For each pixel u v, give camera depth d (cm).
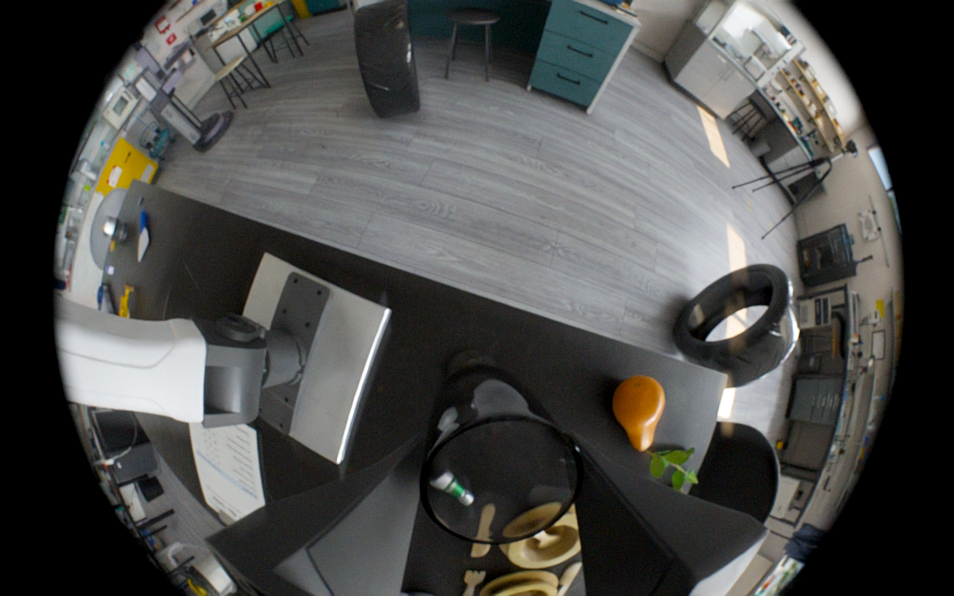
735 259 121.3
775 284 53.6
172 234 26.1
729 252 121.4
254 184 105.1
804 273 126.5
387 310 26.2
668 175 125.7
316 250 28.2
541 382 27.5
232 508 18.4
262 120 113.9
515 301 104.3
